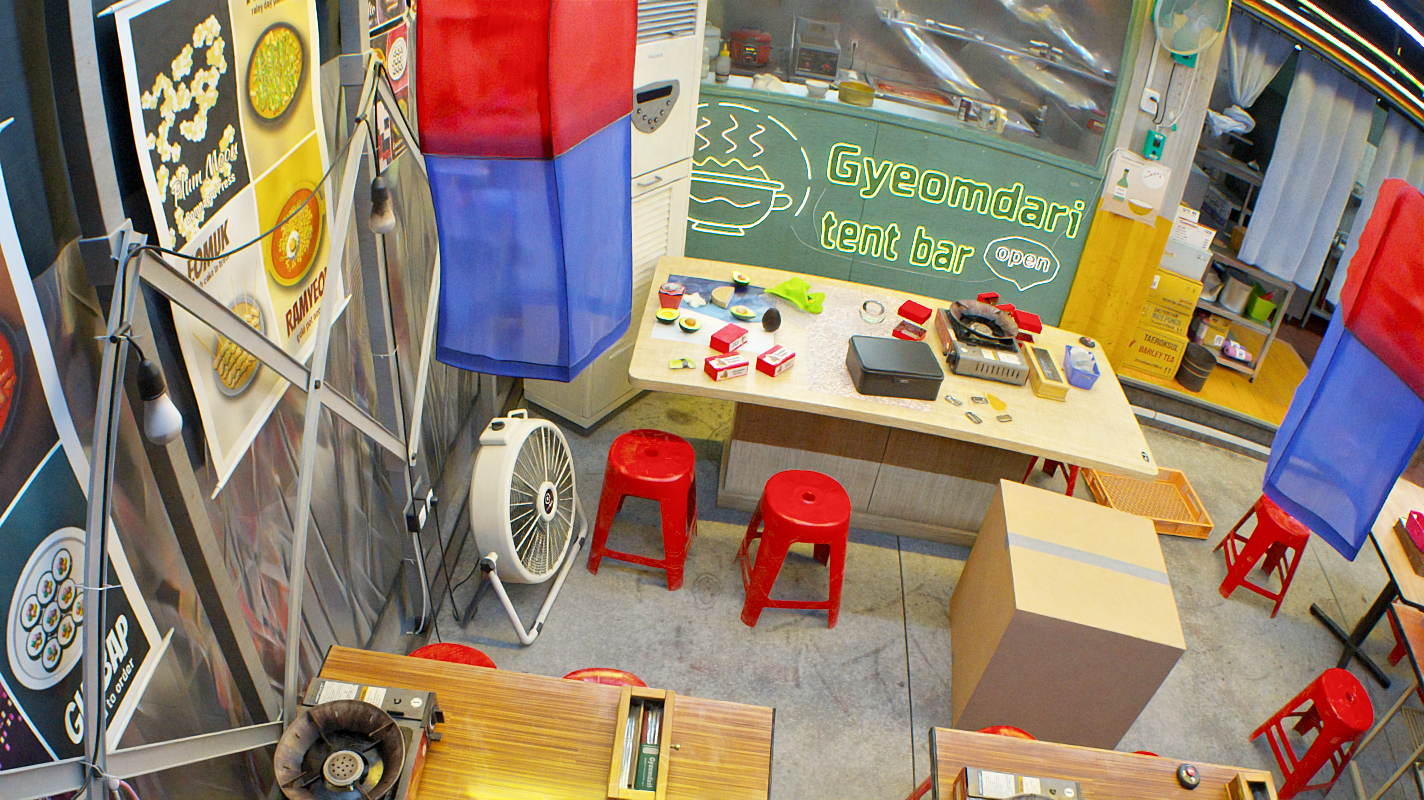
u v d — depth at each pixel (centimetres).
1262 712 309.5
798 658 314.0
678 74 285.3
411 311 427.4
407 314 386.1
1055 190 344.3
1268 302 392.3
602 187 91.8
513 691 207.5
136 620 138.2
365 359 378.7
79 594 120.1
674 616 323.0
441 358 107.1
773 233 393.0
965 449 320.5
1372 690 321.2
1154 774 200.5
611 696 208.0
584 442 381.3
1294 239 329.7
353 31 154.7
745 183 374.8
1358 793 282.6
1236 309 402.2
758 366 290.7
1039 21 489.6
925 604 333.4
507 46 73.4
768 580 306.5
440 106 81.3
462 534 342.9
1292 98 268.5
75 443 112.5
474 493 277.5
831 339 308.4
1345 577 369.4
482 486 276.5
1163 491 392.8
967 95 554.8
